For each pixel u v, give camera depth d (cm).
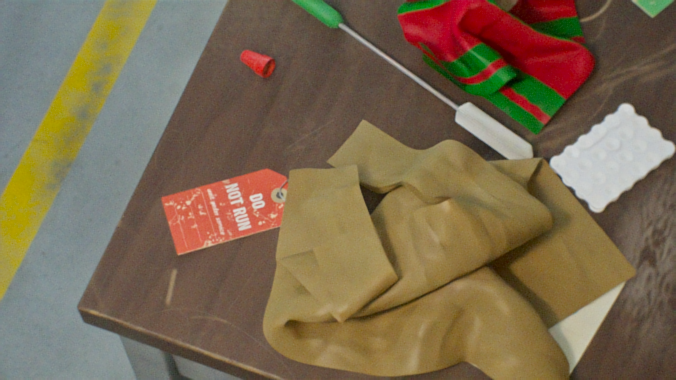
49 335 199.6
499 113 115.2
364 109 115.4
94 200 208.8
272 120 114.9
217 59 117.4
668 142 113.3
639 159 112.9
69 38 221.1
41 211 208.0
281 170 112.9
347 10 119.6
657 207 111.6
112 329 109.4
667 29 118.7
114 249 109.9
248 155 113.5
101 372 197.3
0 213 207.9
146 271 109.1
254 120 114.9
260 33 118.6
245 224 110.7
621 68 117.1
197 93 116.0
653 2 119.8
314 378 105.3
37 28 221.8
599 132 113.8
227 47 117.9
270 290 108.4
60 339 199.4
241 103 115.6
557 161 112.6
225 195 111.8
